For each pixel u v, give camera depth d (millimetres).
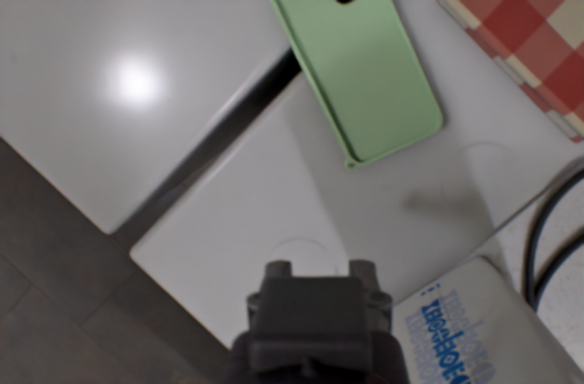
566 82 318
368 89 363
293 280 152
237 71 375
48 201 1504
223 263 415
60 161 408
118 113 393
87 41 382
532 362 253
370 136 371
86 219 1505
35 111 400
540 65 317
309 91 373
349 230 396
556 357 248
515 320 288
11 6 382
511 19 311
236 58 373
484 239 386
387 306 200
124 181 406
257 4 362
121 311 1569
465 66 358
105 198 412
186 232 411
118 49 381
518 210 378
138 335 1583
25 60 391
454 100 364
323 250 403
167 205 1467
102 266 1538
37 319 1609
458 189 379
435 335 322
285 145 385
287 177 391
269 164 390
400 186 383
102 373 1632
